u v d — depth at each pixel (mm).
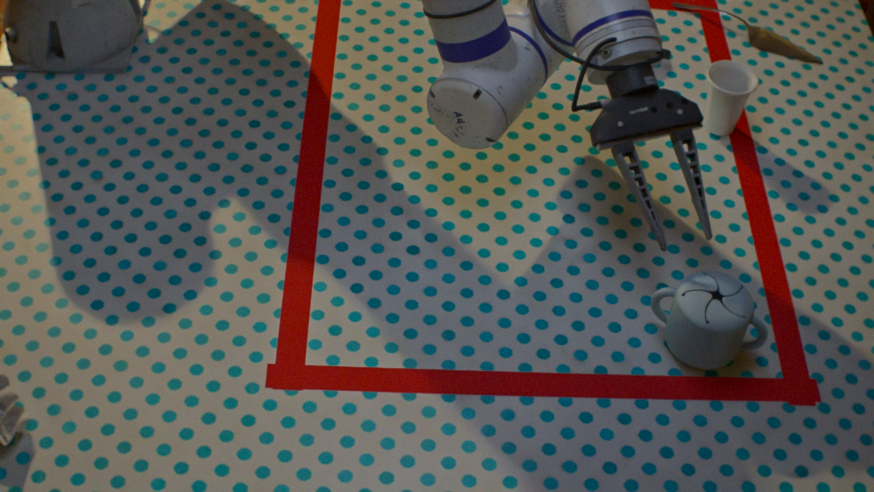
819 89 1702
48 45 1605
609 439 1287
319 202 1494
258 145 1555
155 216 1464
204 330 1353
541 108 1633
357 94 1631
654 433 1295
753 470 1269
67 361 1313
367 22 1738
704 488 1252
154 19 1720
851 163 1601
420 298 1402
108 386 1295
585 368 1348
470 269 1435
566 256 1458
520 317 1391
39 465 1223
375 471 1246
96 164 1518
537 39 1433
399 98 1630
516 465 1260
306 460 1249
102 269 1404
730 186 1555
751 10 1819
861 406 1332
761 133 1629
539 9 1428
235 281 1403
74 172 1506
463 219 1488
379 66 1673
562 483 1248
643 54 1365
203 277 1404
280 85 1636
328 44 1699
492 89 1365
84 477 1218
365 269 1426
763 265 1466
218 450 1251
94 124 1567
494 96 1364
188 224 1458
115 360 1318
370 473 1244
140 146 1543
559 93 1656
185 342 1341
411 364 1339
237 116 1590
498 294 1412
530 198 1519
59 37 1613
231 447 1254
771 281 1450
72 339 1334
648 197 1350
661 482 1254
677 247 1478
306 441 1265
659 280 1441
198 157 1535
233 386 1305
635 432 1295
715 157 1590
